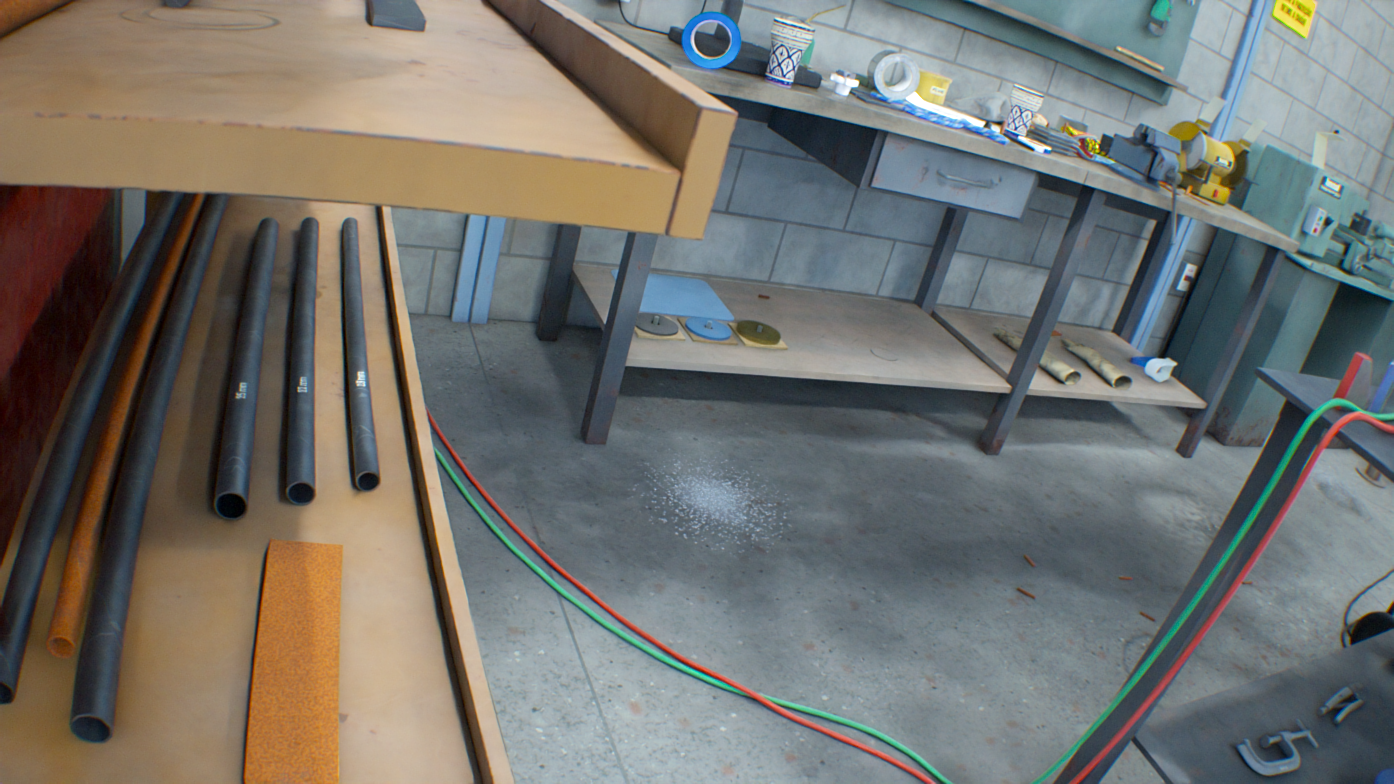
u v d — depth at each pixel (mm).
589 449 2152
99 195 1057
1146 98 2976
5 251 687
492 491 1911
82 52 254
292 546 578
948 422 2792
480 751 475
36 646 438
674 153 269
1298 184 2965
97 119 197
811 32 1822
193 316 818
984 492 2449
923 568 2053
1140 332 3536
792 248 2829
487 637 1536
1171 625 1235
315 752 442
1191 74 2987
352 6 438
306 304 851
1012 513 2383
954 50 2647
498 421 2158
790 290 2791
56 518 516
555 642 1571
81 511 526
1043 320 2463
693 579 1825
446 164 238
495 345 2491
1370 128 3505
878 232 2901
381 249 1068
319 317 882
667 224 269
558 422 2223
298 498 632
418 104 266
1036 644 1888
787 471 2290
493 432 2111
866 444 2524
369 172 232
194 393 710
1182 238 3359
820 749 1490
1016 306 3261
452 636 550
